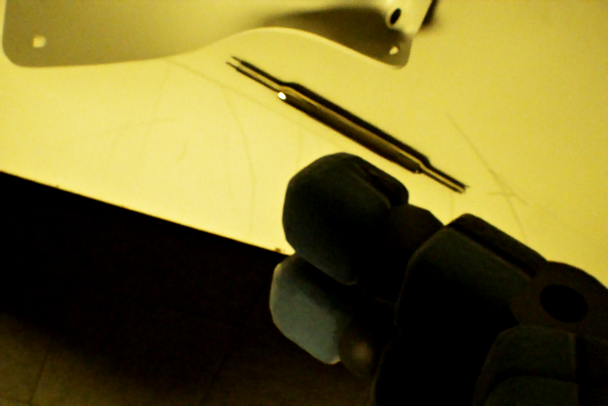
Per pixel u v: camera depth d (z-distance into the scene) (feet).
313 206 0.427
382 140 1.055
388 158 1.062
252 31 0.873
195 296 4.987
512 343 0.363
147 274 4.854
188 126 1.020
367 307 0.463
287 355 5.340
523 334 0.366
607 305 0.388
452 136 1.082
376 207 0.423
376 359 0.457
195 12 0.873
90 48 0.822
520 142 1.101
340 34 0.958
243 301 5.059
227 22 0.875
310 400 5.585
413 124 1.064
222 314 5.088
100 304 4.919
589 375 0.351
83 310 4.925
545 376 0.351
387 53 0.954
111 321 4.997
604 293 0.394
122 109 0.995
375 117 1.051
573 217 1.182
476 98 1.057
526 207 1.160
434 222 0.424
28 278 4.749
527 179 1.135
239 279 4.968
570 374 0.351
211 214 1.091
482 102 1.061
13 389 5.176
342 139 1.061
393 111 1.050
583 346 0.363
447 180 1.117
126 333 5.062
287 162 1.067
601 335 0.374
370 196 0.427
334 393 5.582
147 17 0.855
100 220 4.617
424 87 1.038
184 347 5.184
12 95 0.963
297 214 0.437
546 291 0.404
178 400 5.416
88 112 0.990
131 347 5.125
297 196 0.433
